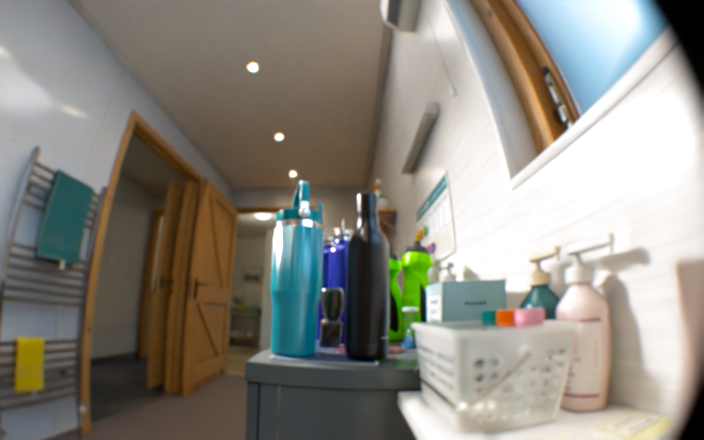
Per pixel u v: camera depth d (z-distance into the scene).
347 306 0.415
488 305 0.373
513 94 0.442
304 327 0.417
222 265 2.949
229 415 1.802
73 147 1.162
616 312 0.181
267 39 1.351
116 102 1.432
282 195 3.417
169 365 2.143
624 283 0.174
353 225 3.196
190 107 1.935
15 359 0.769
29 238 0.939
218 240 2.836
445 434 0.188
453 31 0.539
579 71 0.303
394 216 1.518
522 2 0.394
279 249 0.449
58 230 1.022
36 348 0.854
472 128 0.532
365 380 0.338
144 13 1.098
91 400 1.554
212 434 1.460
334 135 2.291
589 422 0.141
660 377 0.111
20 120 0.829
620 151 0.173
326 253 0.679
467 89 0.528
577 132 0.233
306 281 0.428
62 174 1.025
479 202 0.526
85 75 1.151
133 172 3.007
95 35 1.142
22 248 0.845
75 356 1.086
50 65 0.916
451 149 0.667
